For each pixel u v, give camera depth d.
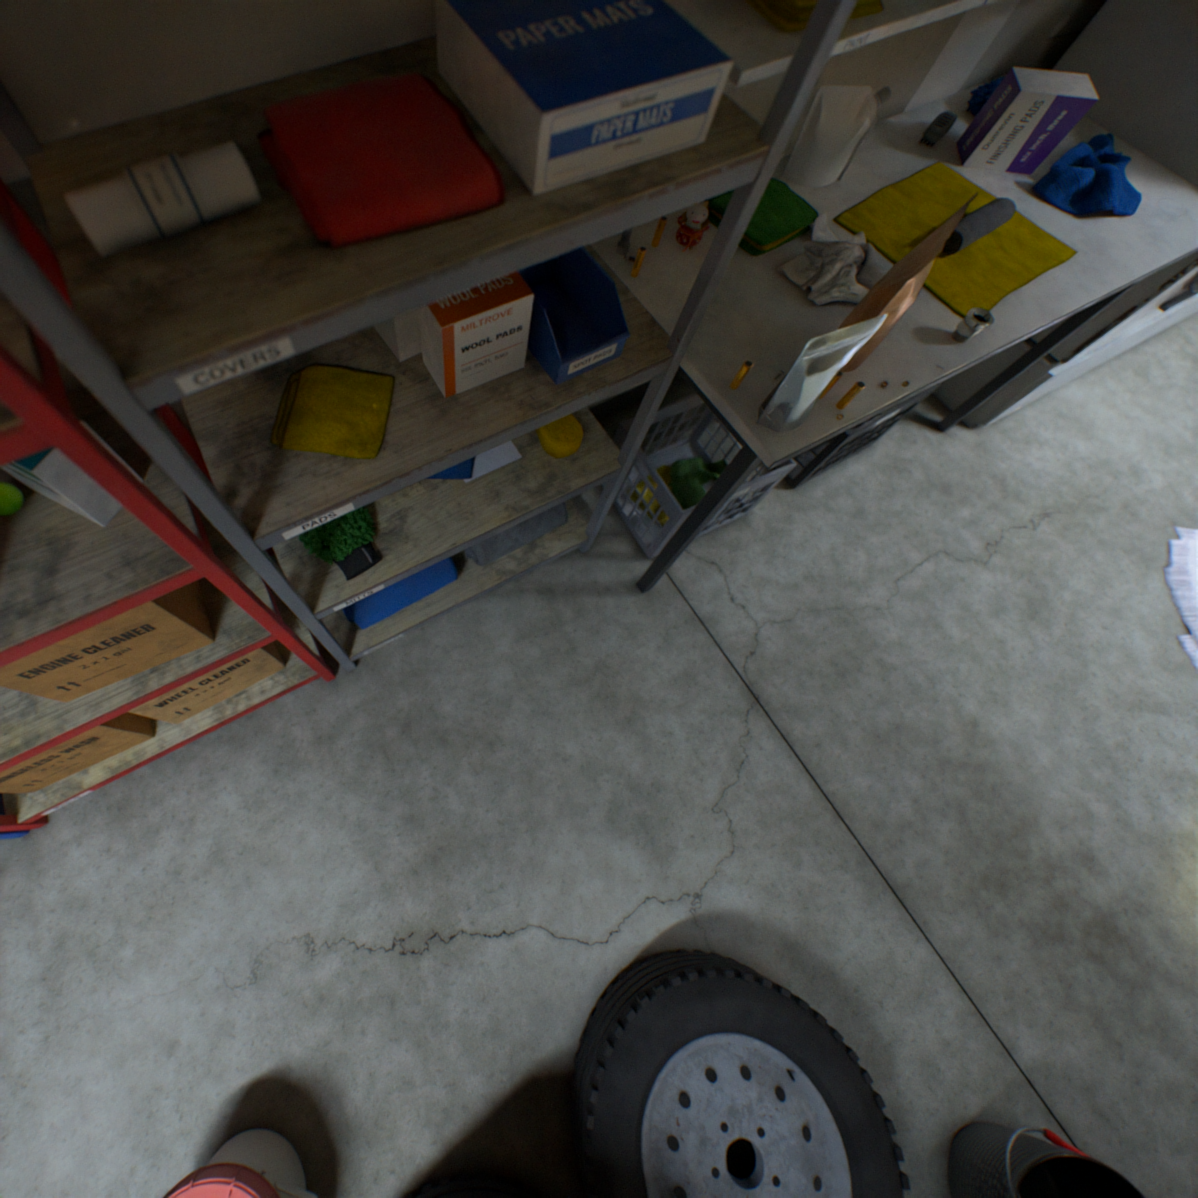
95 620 0.902
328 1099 1.369
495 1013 1.439
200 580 1.325
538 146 0.653
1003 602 1.900
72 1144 1.333
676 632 1.850
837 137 1.326
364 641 1.708
